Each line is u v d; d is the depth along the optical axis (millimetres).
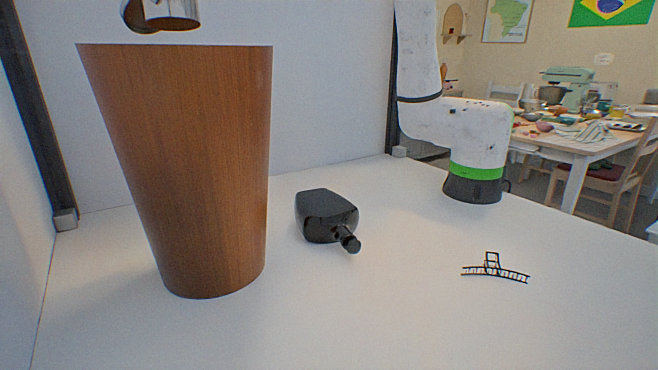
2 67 638
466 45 4210
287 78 1000
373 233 745
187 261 511
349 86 1128
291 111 1041
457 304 541
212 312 522
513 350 460
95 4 718
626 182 2195
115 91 401
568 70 2627
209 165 450
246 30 896
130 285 580
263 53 457
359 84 1147
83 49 396
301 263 640
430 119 918
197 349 458
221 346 463
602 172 2251
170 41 811
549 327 498
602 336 484
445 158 4098
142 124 413
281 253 671
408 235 738
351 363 439
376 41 1129
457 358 447
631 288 581
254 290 569
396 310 527
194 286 534
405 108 947
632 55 2960
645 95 2675
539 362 443
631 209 2389
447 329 493
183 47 380
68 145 769
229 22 868
